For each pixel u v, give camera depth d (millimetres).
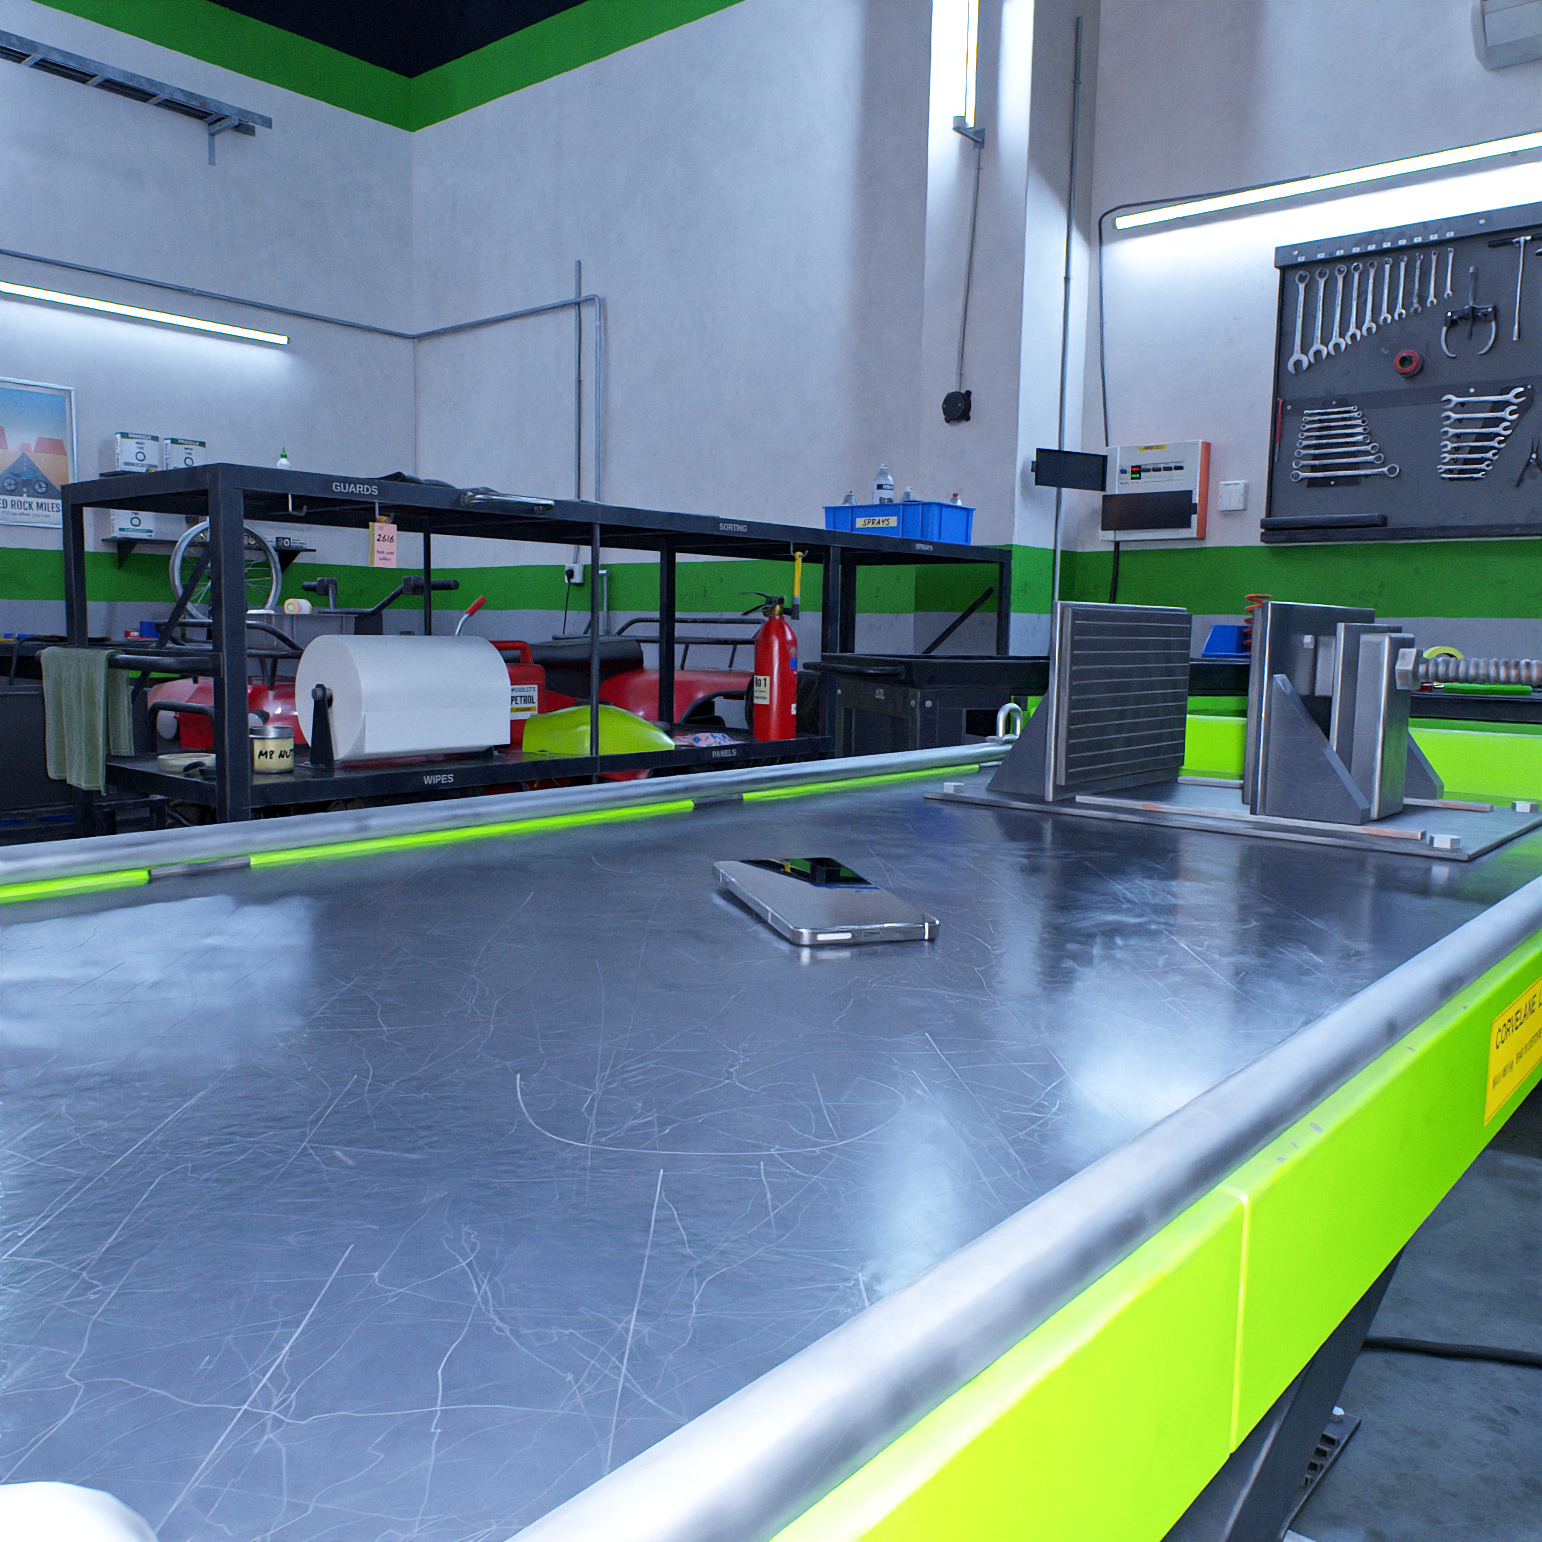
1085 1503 279
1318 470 3876
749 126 5227
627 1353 269
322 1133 381
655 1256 311
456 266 6508
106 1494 132
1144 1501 304
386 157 6569
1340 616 1097
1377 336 3749
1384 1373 1735
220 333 6007
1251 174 3968
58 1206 331
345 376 6500
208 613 5772
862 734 2520
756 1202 341
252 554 6213
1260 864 858
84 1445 236
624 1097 415
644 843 897
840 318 5002
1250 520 4043
